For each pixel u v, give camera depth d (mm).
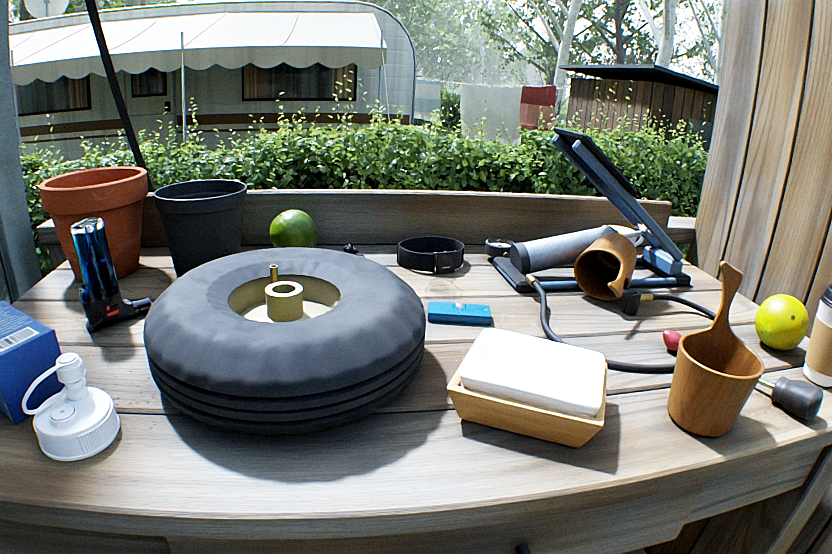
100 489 285
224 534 289
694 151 3144
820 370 427
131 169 652
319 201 758
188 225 583
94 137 4999
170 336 348
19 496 262
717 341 399
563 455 354
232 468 324
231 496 299
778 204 673
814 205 599
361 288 435
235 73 5028
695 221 889
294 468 330
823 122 567
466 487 322
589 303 623
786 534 473
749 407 405
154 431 349
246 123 5257
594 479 329
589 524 360
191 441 344
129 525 277
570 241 672
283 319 423
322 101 5302
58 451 299
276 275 459
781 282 672
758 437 363
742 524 710
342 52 3544
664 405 414
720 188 812
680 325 570
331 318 377
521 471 338
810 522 565
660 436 372
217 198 581
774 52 642
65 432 299
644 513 369
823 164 576
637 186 3466
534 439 372
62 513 267
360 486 319
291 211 694
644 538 386
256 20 4503
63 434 297
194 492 297
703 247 868
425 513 304
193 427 360
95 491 282
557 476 333
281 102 5235
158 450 330
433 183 3026
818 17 541
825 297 422
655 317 590
